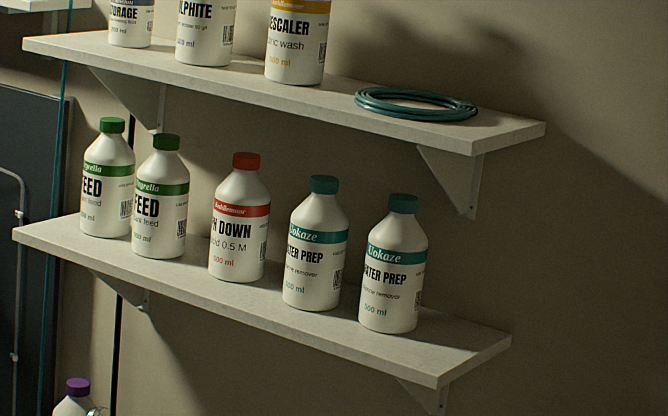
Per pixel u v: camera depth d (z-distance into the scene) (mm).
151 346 1980
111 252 1764
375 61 1675
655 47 1463
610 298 1546
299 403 1838
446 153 1542
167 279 1683
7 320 2091
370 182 1710
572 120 1536
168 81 1611
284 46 1583
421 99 1584
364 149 1706
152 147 1911
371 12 1665
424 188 1666
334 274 1620
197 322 1919
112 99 1940
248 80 1598
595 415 1582
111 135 1802
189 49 1653
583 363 1580
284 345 1835
